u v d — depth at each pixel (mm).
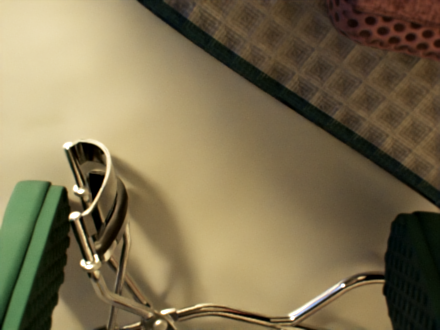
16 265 177
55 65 208
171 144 216
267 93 210
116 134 215
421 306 186
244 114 214
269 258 230
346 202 225
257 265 230
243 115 214
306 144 218
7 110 211
